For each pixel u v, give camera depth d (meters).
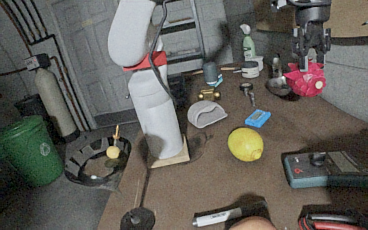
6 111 2.374
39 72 2.319
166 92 0.415
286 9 0.669
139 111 0.426
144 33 0.329
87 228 1.251
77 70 2.574
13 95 2.511
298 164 0.323
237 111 0.648
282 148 0.422
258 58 0.982
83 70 2.573
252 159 0.392
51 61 2.526
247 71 0.925
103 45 2.399
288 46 0.780
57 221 1.349
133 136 2.498
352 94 0.442
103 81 2.631
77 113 2.810
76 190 1.691
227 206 0.322
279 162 0.385
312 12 0.346
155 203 0.367
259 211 0.292
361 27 0.377
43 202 1.586
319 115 0.495
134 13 0.306
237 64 1.238
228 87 0.878
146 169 0.476
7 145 1.527
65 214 1.409
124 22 0.319
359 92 0.421
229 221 0.291
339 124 0.432
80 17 2.240
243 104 0.685
